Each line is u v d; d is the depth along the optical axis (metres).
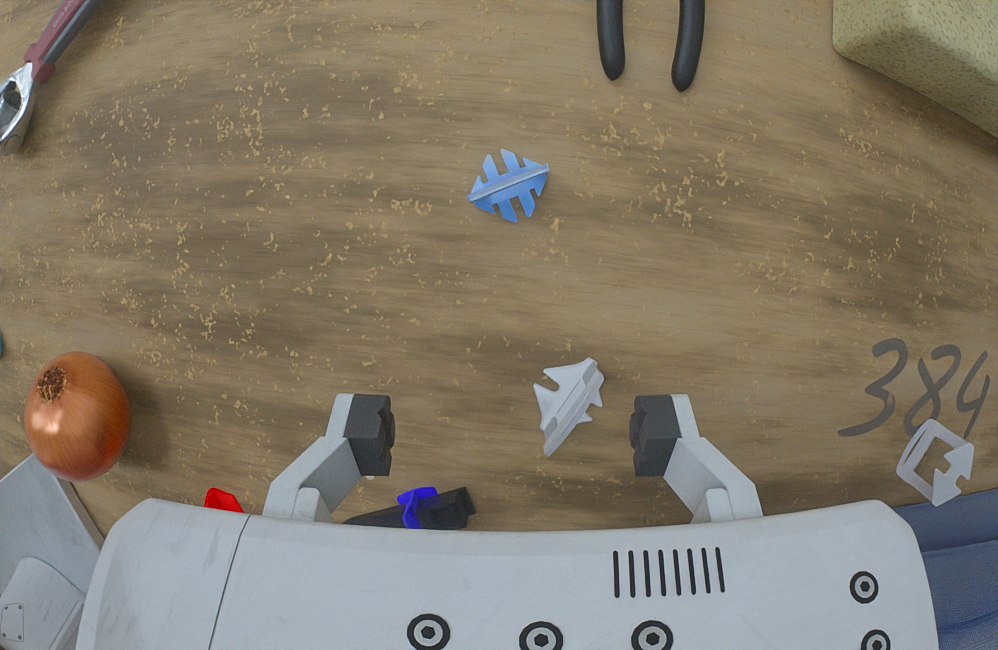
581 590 0.100
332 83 0.247
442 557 0.105
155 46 0.235
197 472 0.293
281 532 0.107
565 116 0.254
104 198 0.254
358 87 0.248
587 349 0.280
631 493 0.299
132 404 0.283
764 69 0.248
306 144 0.254
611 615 0.096
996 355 0.288
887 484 0.305
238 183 0.257
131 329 0.272
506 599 0.098
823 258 0.271
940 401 0.293
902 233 0.268
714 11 0.241
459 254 0.268
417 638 0.091
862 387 0.289
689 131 0.256
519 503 0.298
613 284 0.273
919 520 0.281
